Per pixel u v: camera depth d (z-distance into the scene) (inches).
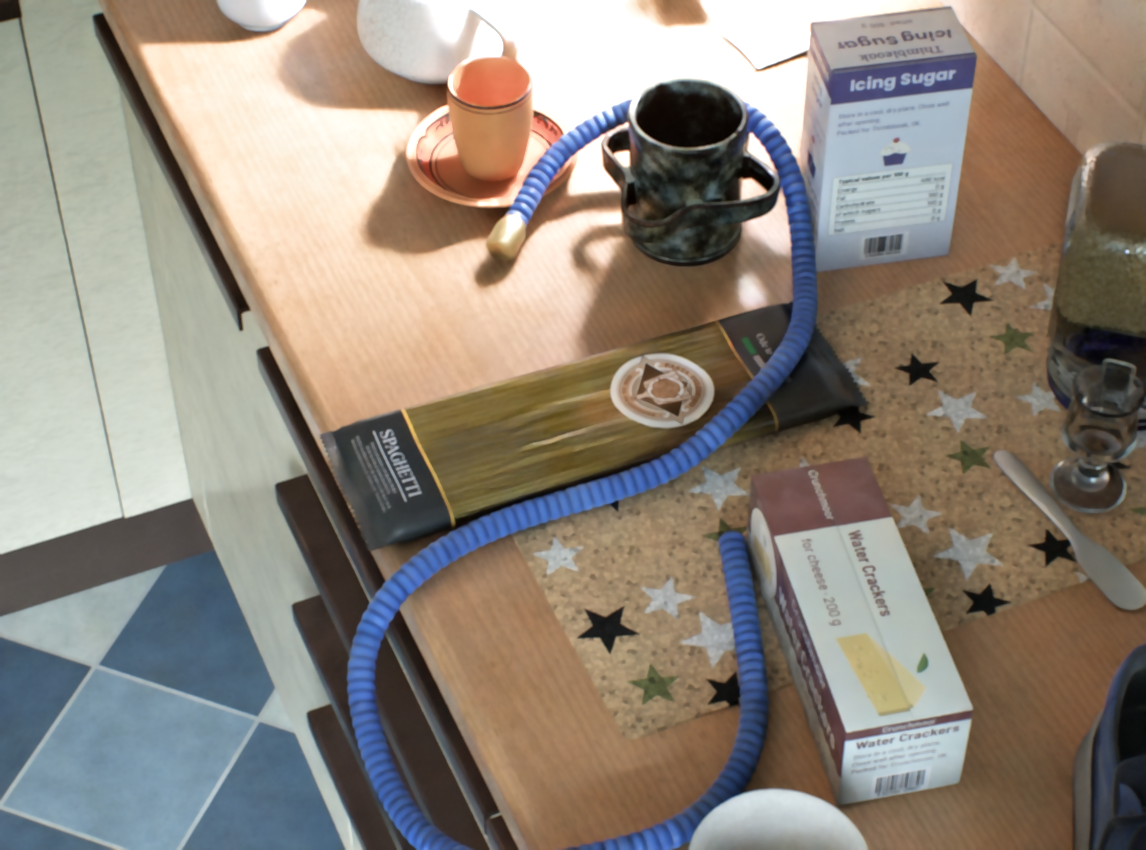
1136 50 65.05
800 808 51.48
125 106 85.46
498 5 70.69
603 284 65.72
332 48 73.46
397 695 66.15
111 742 99.24
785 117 70.88
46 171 86.61
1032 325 64.29
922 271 66.00
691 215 64.38
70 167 86.92
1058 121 70.11
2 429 94.07
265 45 73.59
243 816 96.56
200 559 106.36
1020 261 66.13
